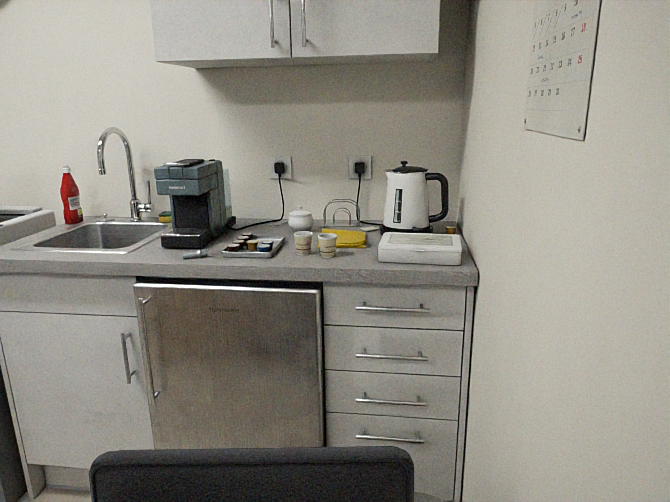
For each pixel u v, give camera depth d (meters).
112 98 1.951
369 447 0.680
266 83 1.857
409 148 1.851
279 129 1.897
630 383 0.459
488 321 1.189
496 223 1.118
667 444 0.395
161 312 1.491
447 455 1.537
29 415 1.716
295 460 0.662
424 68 1.770
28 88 1.986
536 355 0.772
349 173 1.893
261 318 1.451
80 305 1.569
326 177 1.922
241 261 1.453
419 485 1.580
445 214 1.667
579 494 0.580
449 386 1.473
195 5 1.518
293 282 1.476
